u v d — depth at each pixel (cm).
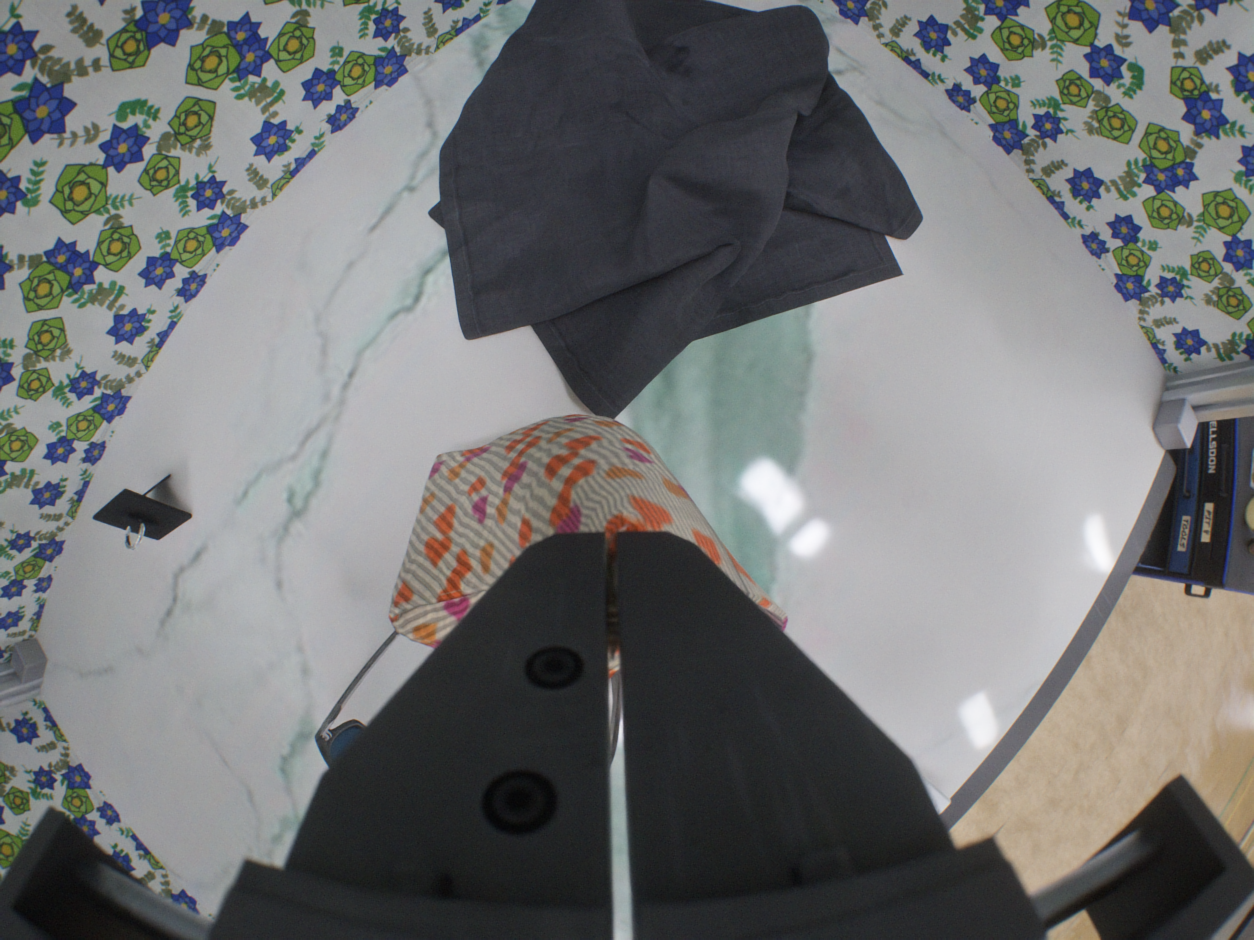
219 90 15.9
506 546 16.8
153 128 14.2
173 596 23.8
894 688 24.4
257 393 24.4
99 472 23.9
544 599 7.8
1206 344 20.6
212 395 24.3
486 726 5.4
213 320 24.5
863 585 24.6
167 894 20.9
